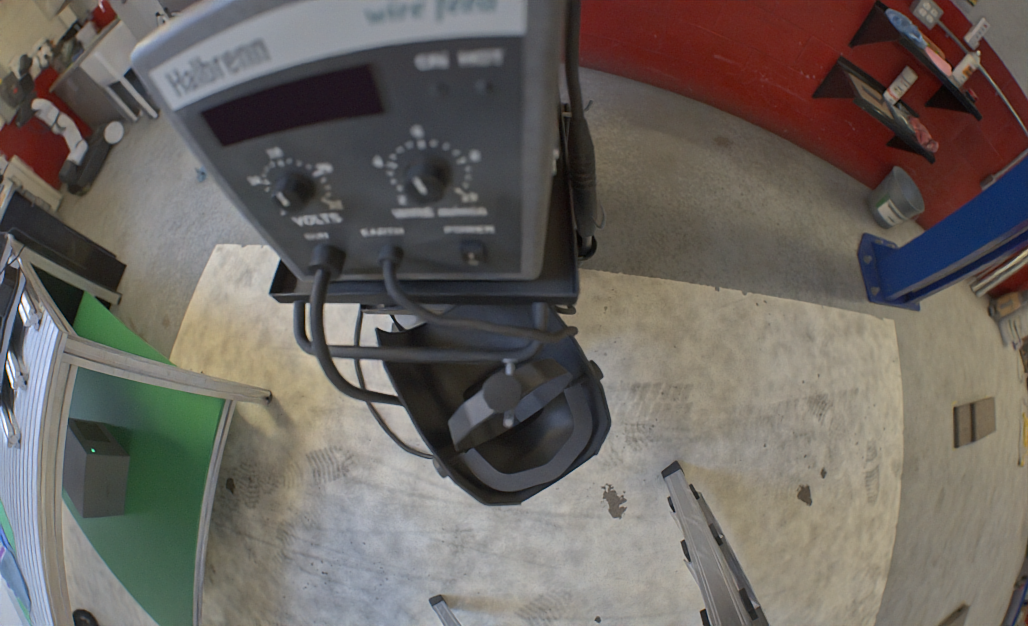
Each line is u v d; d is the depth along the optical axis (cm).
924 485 86.4
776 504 92.5
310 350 37.0
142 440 75.6
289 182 22.0
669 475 92.0
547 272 39.6
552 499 96.4
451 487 97.5
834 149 127.2
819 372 105.4
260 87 15.2
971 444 87.6
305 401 104.4
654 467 98.5
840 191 131.1
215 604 78.8
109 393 79.5
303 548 89.9
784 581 83.2
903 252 98.1
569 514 95.0
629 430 102.0
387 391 105.7
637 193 126.1
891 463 92.2
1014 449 77.7
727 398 104.0
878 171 120.5
